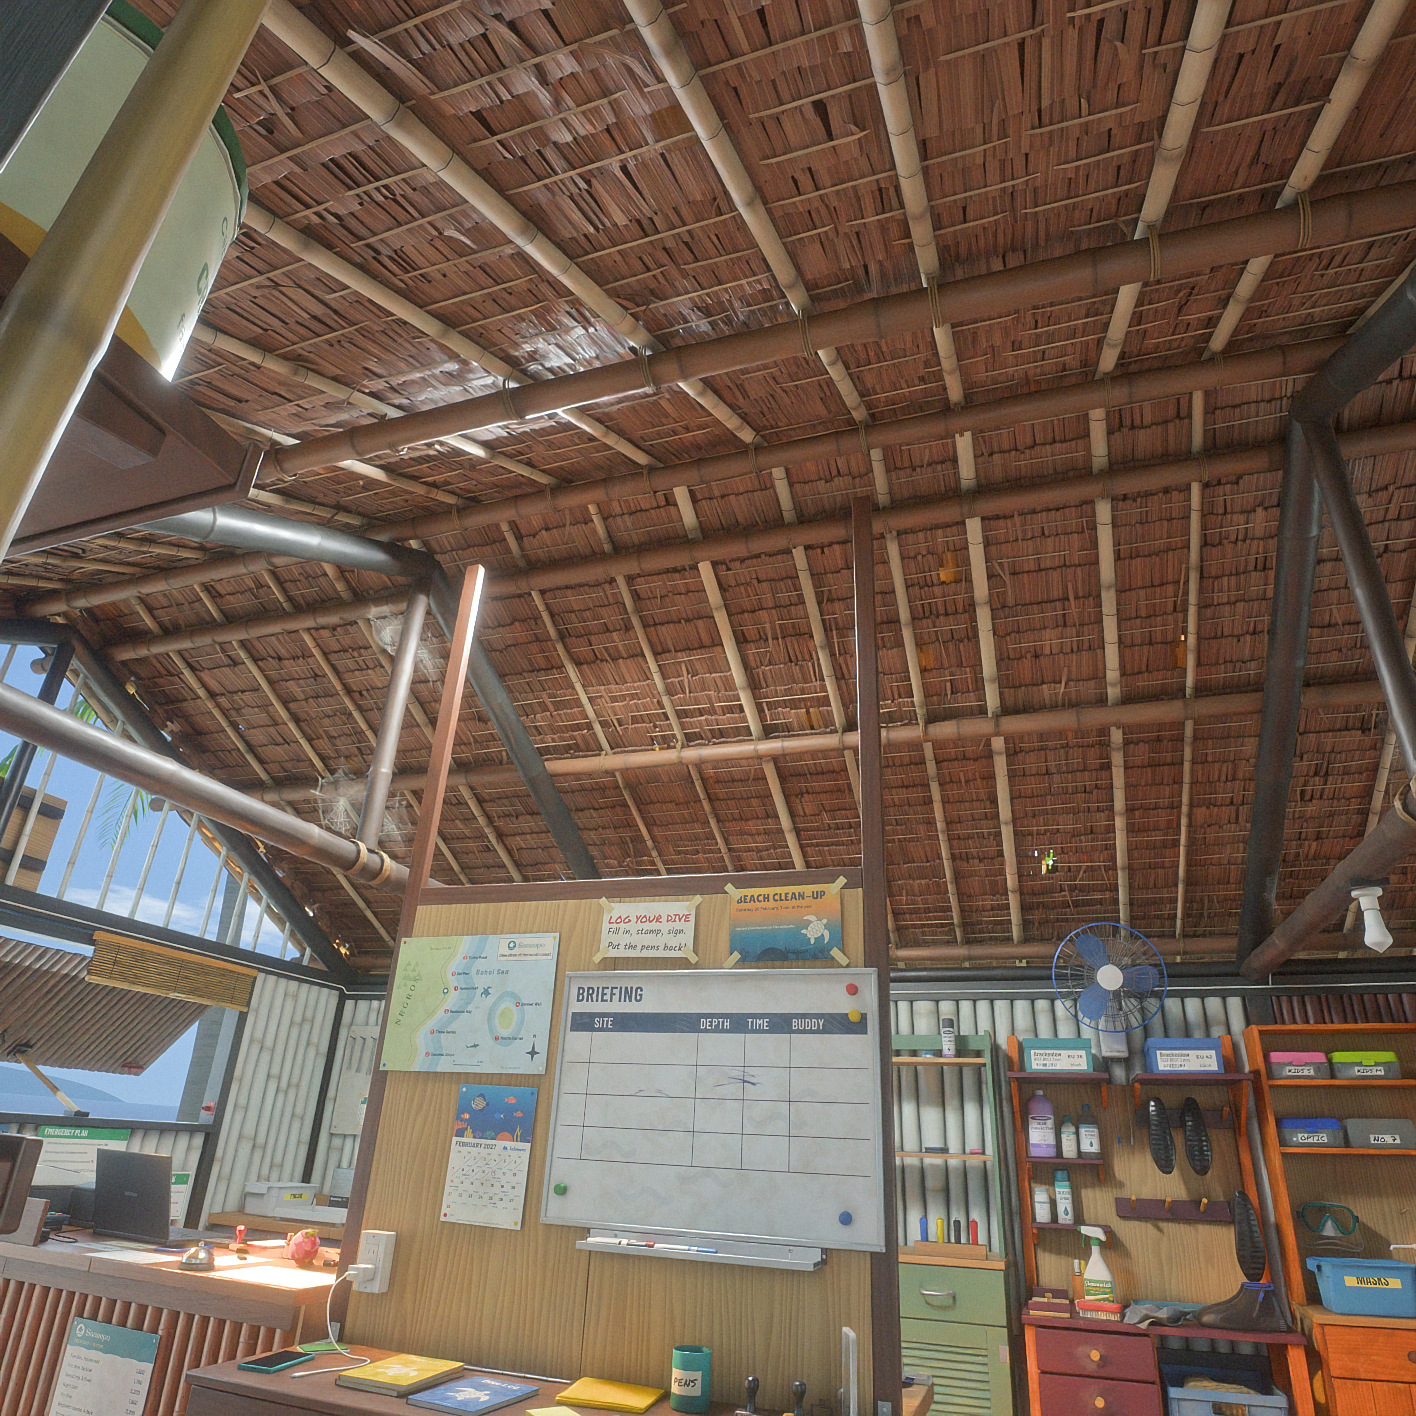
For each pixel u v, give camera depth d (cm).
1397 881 345.1
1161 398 251.7
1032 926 399.5
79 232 20.9
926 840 379.2
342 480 262.6
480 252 147.0
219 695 404.7
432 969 232.2
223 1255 240.8
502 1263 195.6
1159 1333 289.5
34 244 32.5
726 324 184.4
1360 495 257.6
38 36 14.9
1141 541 279.6
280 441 217.1
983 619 304.0
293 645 376.4
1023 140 131.4
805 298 172.5
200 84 24.4
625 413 232.4
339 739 407.4
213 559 327.5
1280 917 368.0
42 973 364.8
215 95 25.1
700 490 297.6
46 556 301.2
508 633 350.5
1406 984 342.7
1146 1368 286.8
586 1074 206.3
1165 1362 319.2
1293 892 359.2
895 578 301.2
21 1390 216.2
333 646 372.9
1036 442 267.2
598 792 397.3
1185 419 254.1
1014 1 104.3
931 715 338.0
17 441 18.8
